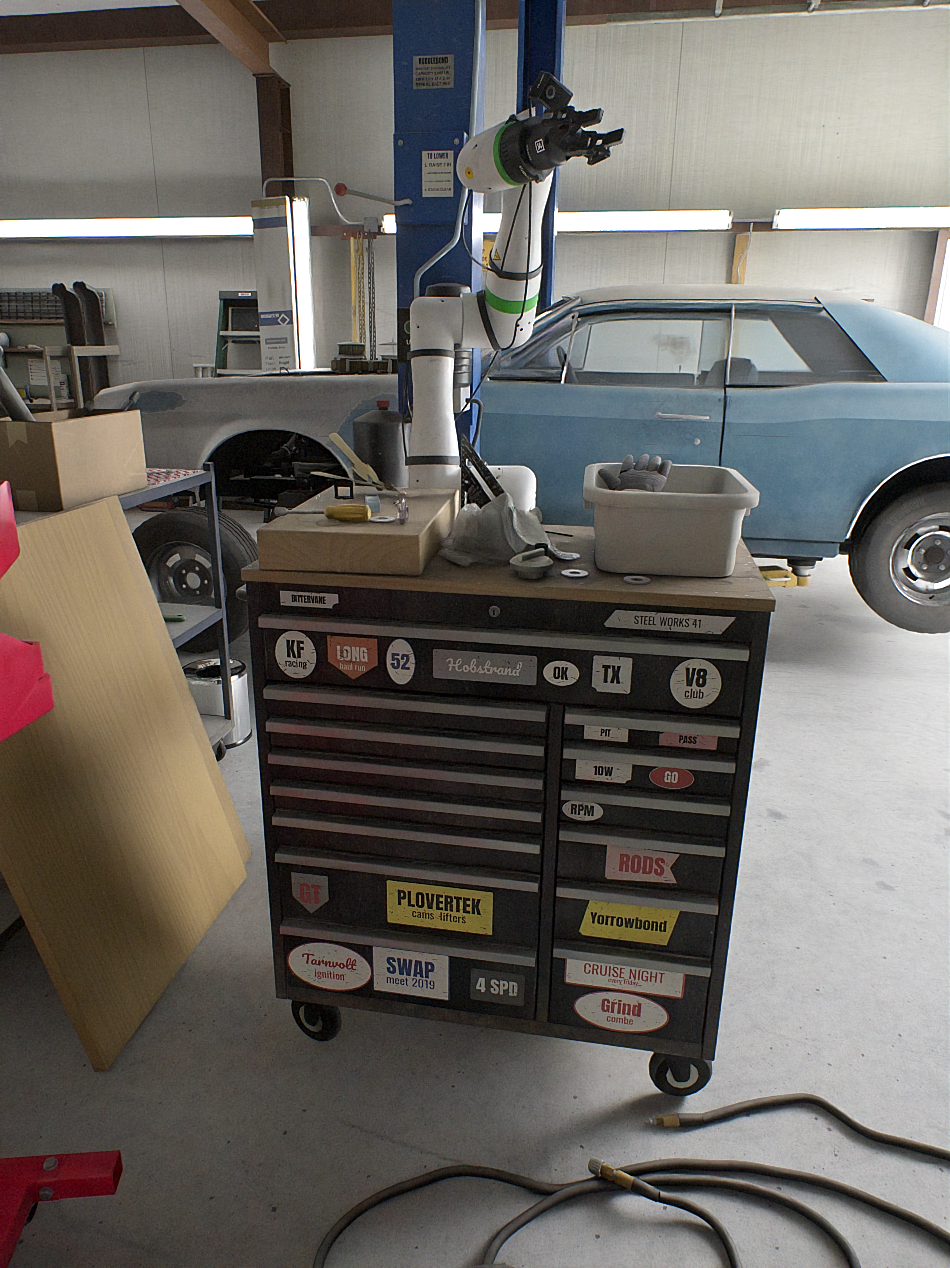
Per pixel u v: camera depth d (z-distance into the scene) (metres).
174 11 6.129
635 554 1.402
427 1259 1.386
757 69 5.792
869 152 5.828
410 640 1.414
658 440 3.599
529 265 1.897
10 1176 1.374
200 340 7.044
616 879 1.484
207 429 3.928
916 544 3.691
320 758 1.494
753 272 6.180
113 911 1.833
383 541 1.376
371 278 6.659
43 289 7.089
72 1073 1.729
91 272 7.033
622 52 5.906
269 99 6.125
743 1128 1.624
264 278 6.342
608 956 1.510
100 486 2.178
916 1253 1.403
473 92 2.641
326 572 1.409
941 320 5.888
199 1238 1.415
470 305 2.007
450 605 1.385
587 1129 1.618
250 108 6.427
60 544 1.904
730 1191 1.503
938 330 3.518
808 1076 1.740
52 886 1.685
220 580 2.819
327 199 6.536
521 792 1.465
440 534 1.579
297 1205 1.471
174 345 7.093
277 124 6.167
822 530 3.613
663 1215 1.460
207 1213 1.456
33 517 1.989
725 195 6.061
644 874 1.471
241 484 4.506
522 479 2.078
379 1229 1.432
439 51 2.689
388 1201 1.479
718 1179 1.506
